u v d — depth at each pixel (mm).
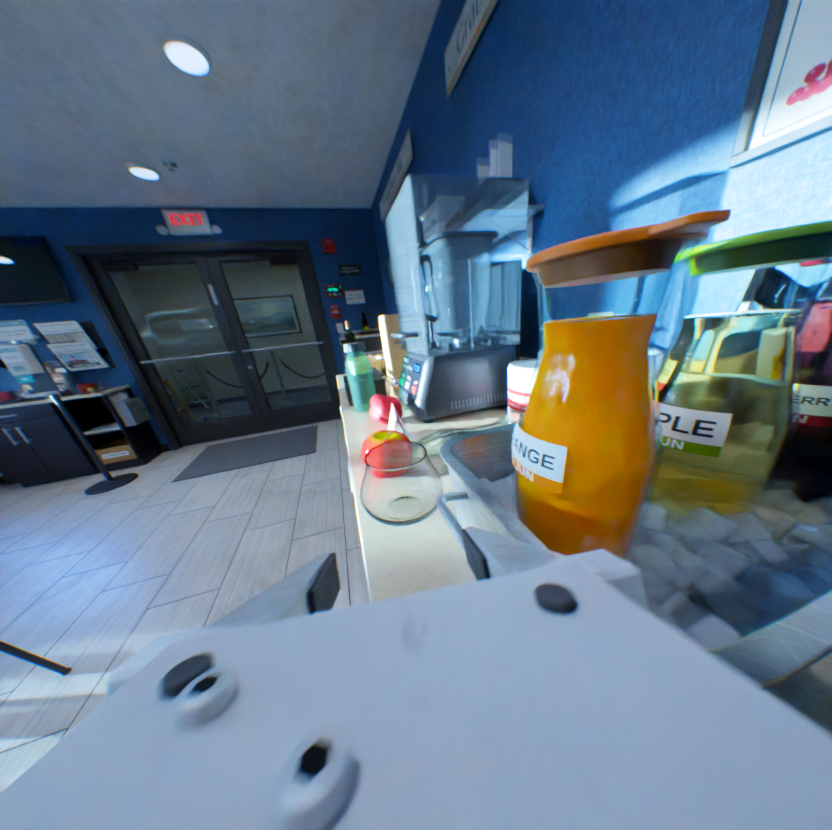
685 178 495
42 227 2189
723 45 421
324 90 1369
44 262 2206
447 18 1020
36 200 2055
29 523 1918
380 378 827
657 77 501
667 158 513
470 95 992
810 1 343
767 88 387
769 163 405
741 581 207
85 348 2424
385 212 2259
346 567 1302
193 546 1539
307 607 88
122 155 1677
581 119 644
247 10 1004
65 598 1289
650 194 550
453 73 1025
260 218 2554
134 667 54
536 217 831
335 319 3032
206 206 2402
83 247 2283
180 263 2563
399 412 605
